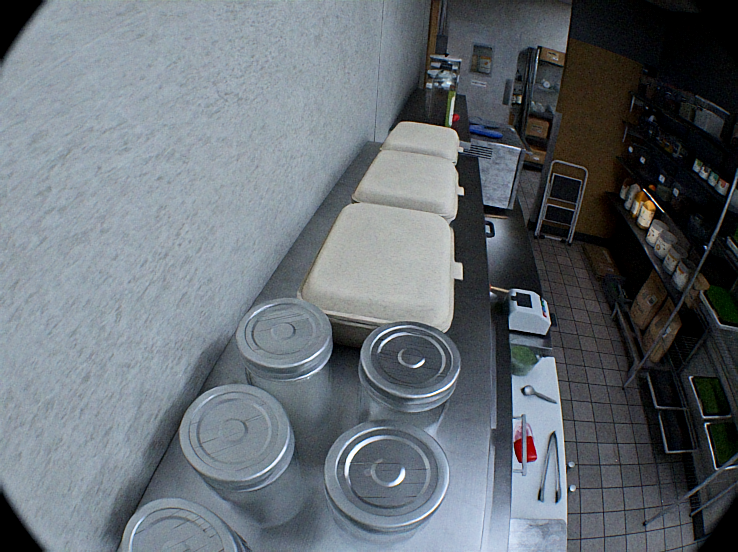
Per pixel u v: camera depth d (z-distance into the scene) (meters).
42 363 0.143
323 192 0.630
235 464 0.181
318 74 0.483
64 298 0.160
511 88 4.241
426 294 0.346
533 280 1.602
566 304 2.880
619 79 2.631
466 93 4.433
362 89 0.748
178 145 0.241
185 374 0.302
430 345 0.263
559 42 4.254
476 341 0.402
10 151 0.104
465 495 0.264
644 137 2.363
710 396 1.367
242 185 0.354
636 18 2.195
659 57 2.335
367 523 0.161
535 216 3.708
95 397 0.188
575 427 1.962
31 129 0.113
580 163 3.248
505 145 1.856
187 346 0.302
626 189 2.917
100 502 0.181
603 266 3.294
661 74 2.390
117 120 0.174
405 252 0.396
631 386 2.187
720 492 1.144
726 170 1.627
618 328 2.664
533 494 0.843
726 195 1.574
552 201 3.564
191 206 0.277
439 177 0.561
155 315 0.252
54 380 0.152
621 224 3.384
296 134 0.461
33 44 0.093
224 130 0.298
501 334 1.124
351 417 0.322
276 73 0.362
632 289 2.901
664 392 1.800
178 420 0.293
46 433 0.141
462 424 0.320
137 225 0.217
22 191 0.118
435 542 0.232
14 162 0.109
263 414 0.210
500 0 4.110
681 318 2.124
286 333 0.263
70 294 0.164
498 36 3.867
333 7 0.464
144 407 0.243
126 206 0.202
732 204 1.433
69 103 0.133
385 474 0.185
